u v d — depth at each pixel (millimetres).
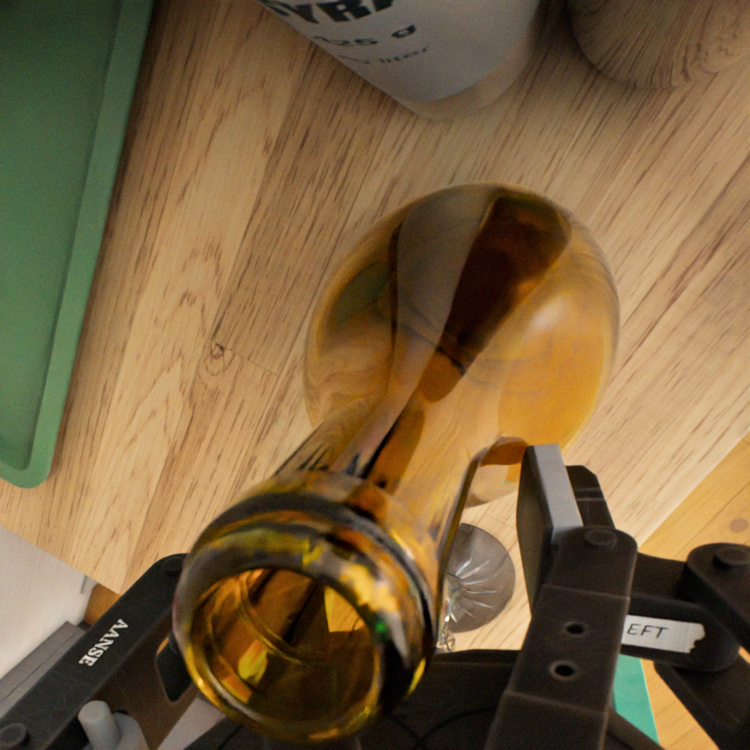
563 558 115
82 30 292
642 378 286
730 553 107
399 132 273
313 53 270
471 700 96
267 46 275
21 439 416
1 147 330
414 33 135
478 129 264
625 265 269
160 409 375
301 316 323
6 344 385
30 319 372
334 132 281
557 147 258
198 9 277
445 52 158
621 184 257
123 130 295
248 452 369
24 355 385
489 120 261
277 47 274
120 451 399
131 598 129
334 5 109
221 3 273
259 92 284
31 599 1345
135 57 278
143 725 124
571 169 260
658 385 285
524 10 177
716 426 285
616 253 268
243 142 295
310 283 314
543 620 98
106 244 339
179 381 363
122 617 125
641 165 252
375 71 164
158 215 323
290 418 351
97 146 301
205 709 1575
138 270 340
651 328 276
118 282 347
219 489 388
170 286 339
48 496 436
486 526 343
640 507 312
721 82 234
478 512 340
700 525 1110
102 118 294
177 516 408
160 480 399
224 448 373
